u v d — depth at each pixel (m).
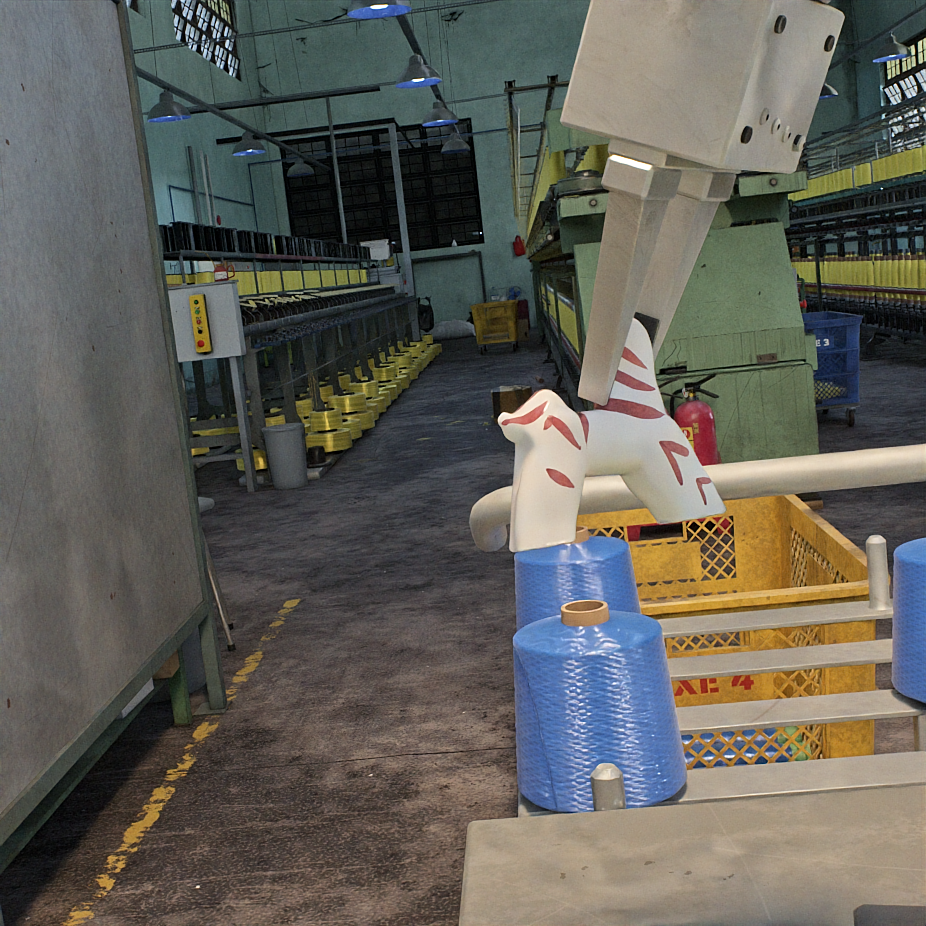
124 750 3.294
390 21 22.475
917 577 1.208
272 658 3.976
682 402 5.231
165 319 3.372
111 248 3.013
